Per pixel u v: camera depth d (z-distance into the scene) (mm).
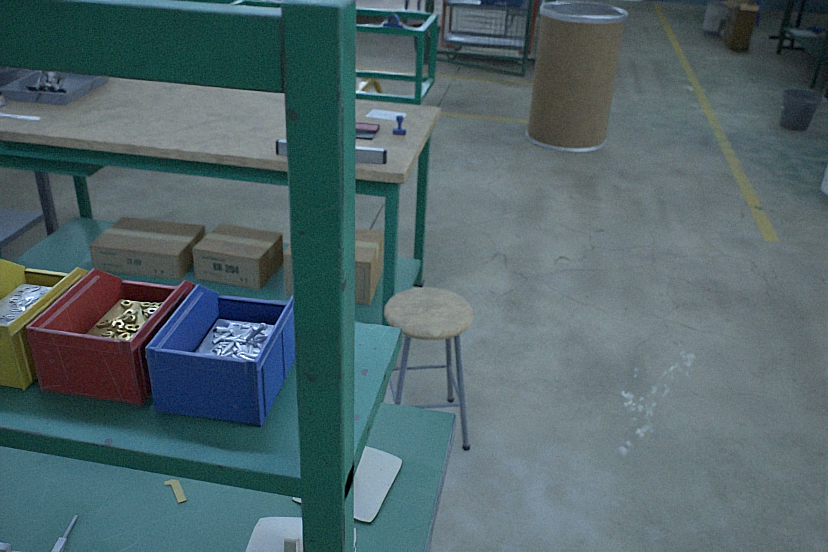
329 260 560
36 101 3172
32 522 1263
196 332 812
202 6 503
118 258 3317
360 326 885
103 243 3329
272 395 753
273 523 1122
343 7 478
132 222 3518
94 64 526
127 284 883
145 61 518
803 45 7519
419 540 1262
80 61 527
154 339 715
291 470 679
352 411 661
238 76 511
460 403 2630
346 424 643
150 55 515
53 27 519
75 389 751
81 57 526
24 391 760
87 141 2833
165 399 729
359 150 2714
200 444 704
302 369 613
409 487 1364
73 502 1304
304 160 526
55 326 767
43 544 1226
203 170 2848
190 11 496
